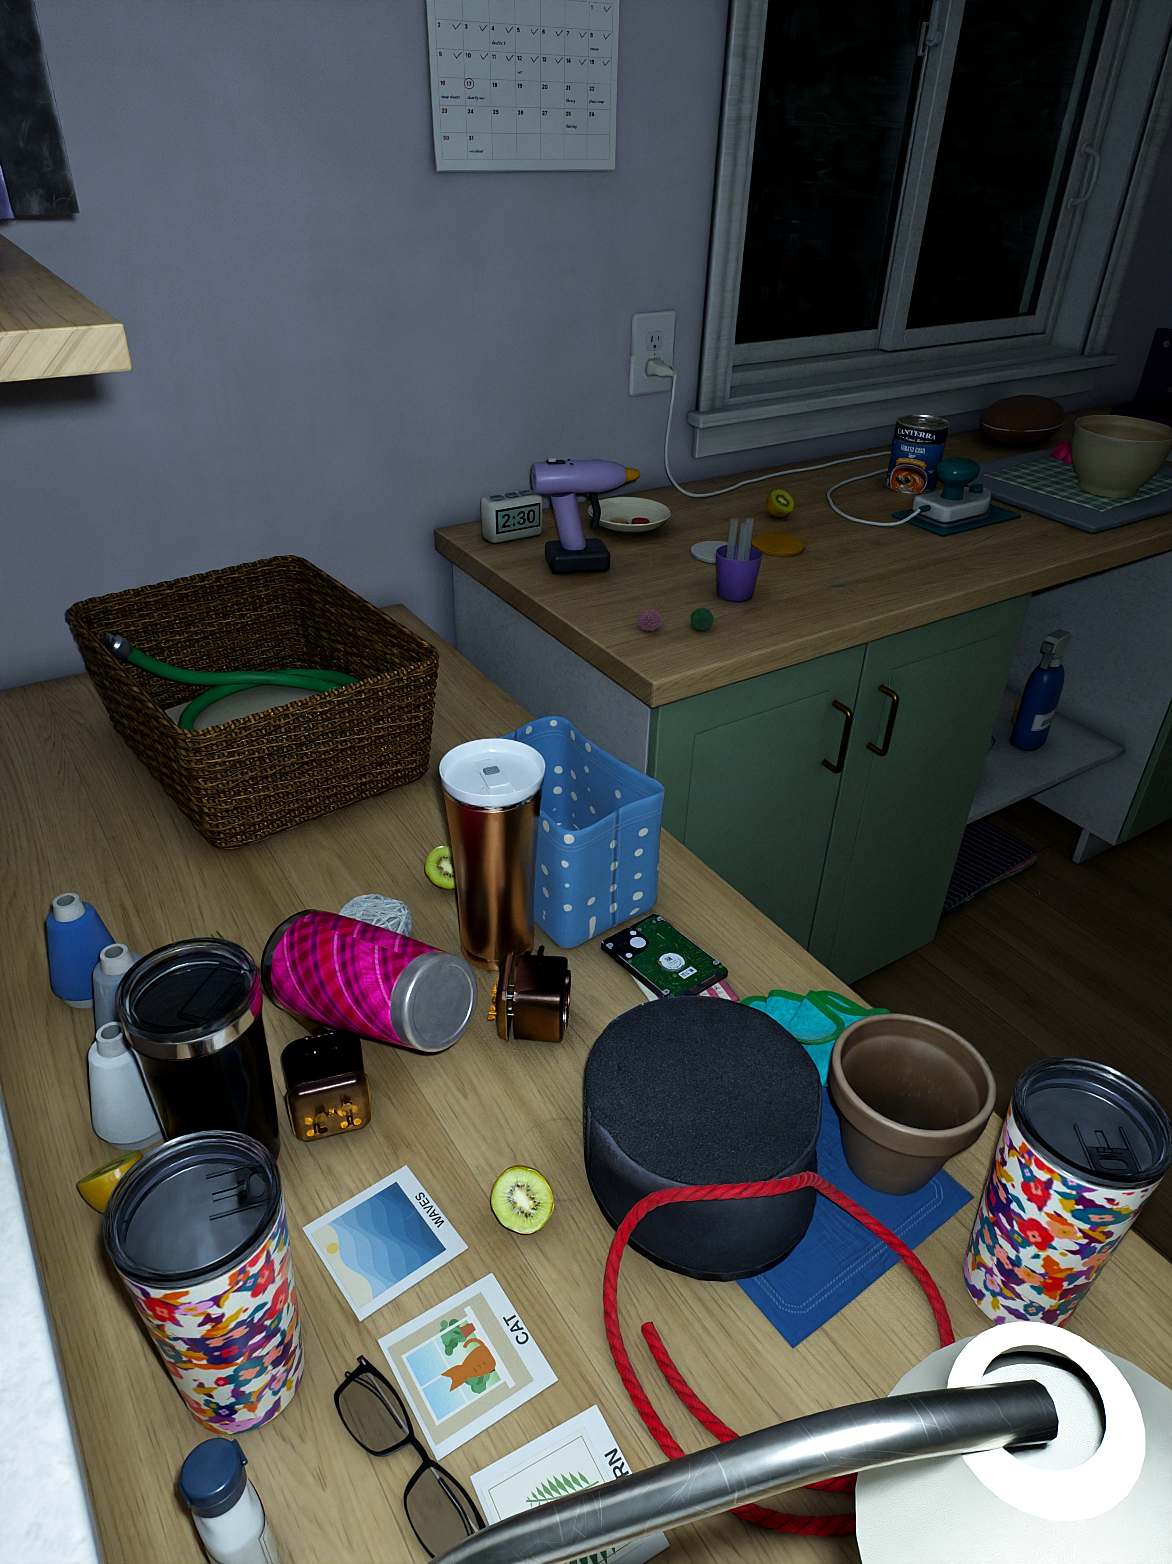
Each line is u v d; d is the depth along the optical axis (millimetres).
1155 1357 668
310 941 828
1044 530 1657
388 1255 710
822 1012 875
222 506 1398
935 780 1660
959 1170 781
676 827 1357
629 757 1320
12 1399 410
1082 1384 276
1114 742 2172
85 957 868
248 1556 514
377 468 1493
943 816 1731
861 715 1464
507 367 1529
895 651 1435
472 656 1647
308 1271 700
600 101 1410
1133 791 2172
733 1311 685
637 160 1485
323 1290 689
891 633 1390
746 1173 672
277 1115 761
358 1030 795
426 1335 665
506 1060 858
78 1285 688
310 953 819
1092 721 2207
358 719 1091
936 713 1566
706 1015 794
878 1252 723
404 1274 699
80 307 532
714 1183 669
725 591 1381
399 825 1128
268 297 1305
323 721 1062
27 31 831
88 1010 891
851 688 1421
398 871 1062
